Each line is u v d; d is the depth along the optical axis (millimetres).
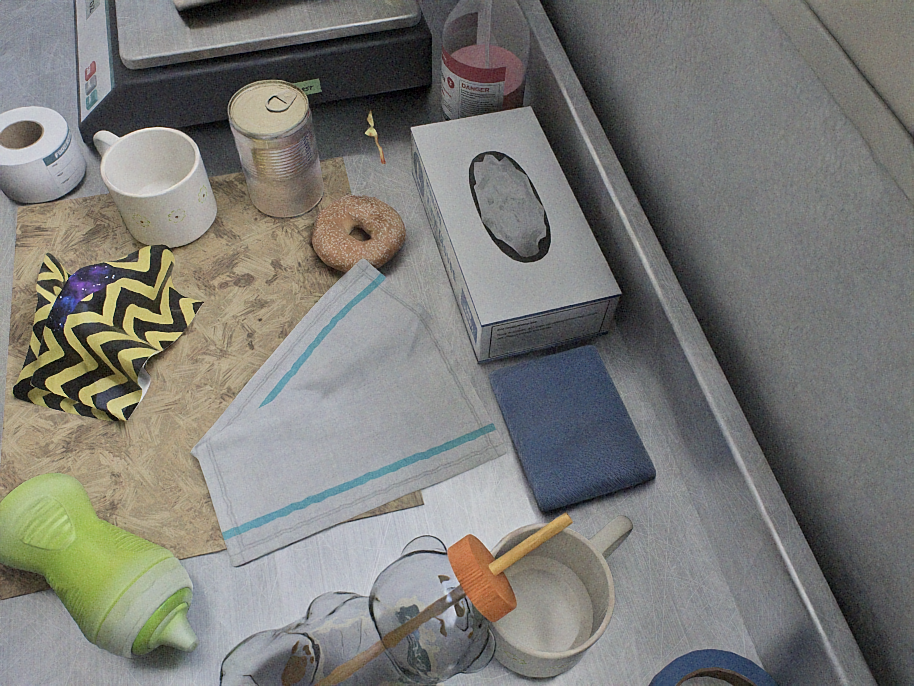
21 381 664
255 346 699
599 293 661
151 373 682
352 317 717
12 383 674
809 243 486
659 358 641
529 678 558
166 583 528
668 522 622
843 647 478
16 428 651
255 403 667
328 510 618
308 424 652
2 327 707
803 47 450
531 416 646
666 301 615
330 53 815
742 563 565
